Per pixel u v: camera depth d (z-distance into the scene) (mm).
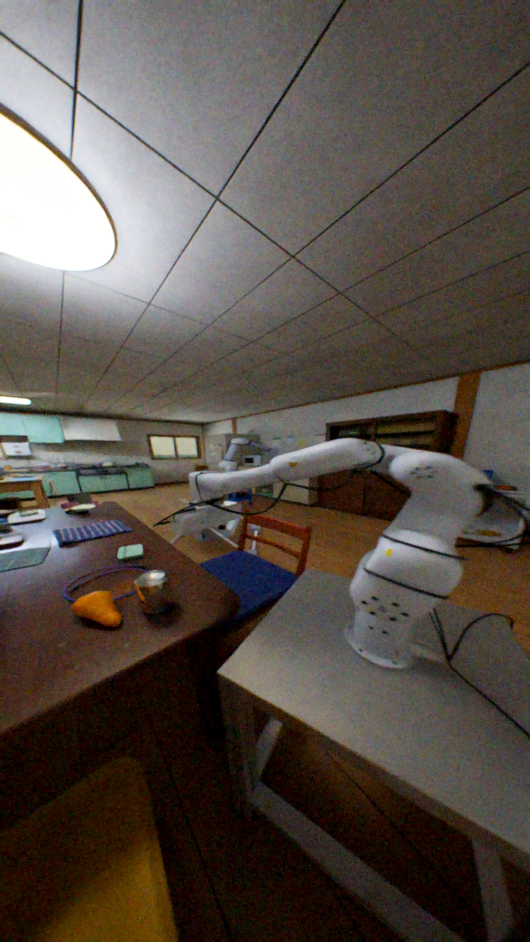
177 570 662
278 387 2660
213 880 428
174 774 570
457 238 806
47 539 910
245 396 3080
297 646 439
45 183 595
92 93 474
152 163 589
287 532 1010
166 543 860
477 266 930
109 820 319
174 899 411
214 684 583
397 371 2157
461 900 407
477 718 318
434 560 266
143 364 1931
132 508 3298
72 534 943
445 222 749
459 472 268
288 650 430
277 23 398
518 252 865
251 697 363
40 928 245
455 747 288
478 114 508
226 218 730
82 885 270
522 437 2029
